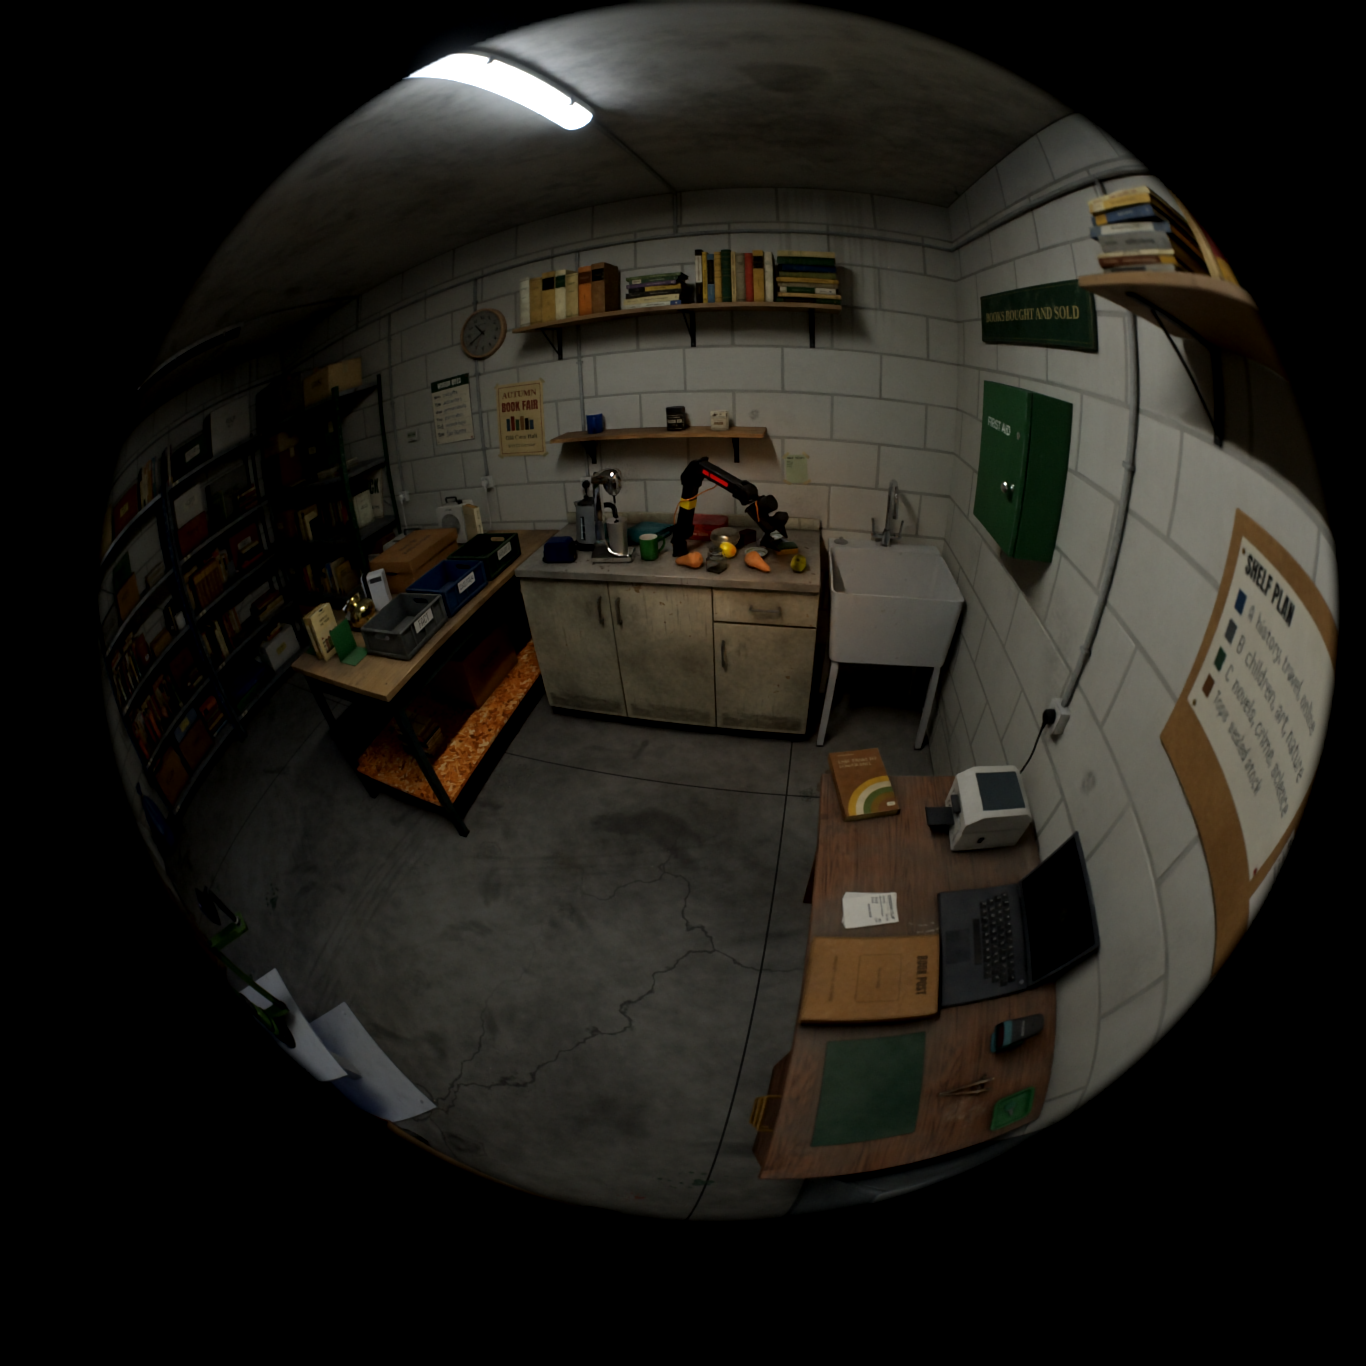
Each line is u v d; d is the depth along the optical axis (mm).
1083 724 908
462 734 2166
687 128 958
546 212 1731
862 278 1814
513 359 2257
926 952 739
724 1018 1208
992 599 1655
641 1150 632
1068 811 887
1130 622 747
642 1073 980
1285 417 144
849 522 2428
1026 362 1183
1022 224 875
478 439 2516
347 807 1876
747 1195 382
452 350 2254
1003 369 1389
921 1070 505
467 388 2360
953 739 1959
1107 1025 307
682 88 647
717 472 1898
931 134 761
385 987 1053
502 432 2473
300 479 2641
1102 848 681
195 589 1675
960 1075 460
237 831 1416
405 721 1543
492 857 1793
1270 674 264
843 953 774
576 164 1175
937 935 771
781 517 1853
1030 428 1012
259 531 2556
